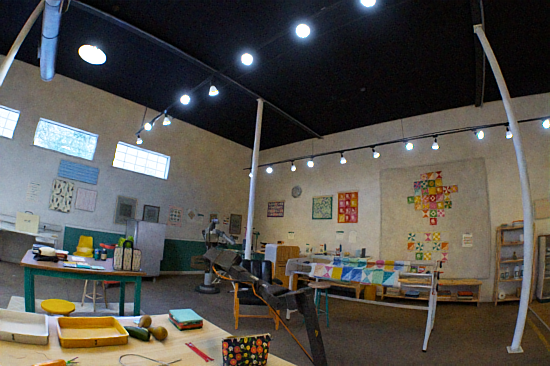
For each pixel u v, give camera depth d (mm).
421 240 4429
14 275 2540
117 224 4965
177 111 5993
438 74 3530
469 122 4132
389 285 2410
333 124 6111
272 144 7919
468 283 3292
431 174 4559
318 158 6837
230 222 7435
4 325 485
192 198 6564
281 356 2160
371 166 5671
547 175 2714
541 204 2733
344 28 3024
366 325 3032
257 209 8082
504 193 3397
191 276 5948
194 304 3678
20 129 3457
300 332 2850
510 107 1884
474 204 3791
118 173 5111
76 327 749
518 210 3118
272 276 3524
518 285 2765
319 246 6195
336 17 2851
